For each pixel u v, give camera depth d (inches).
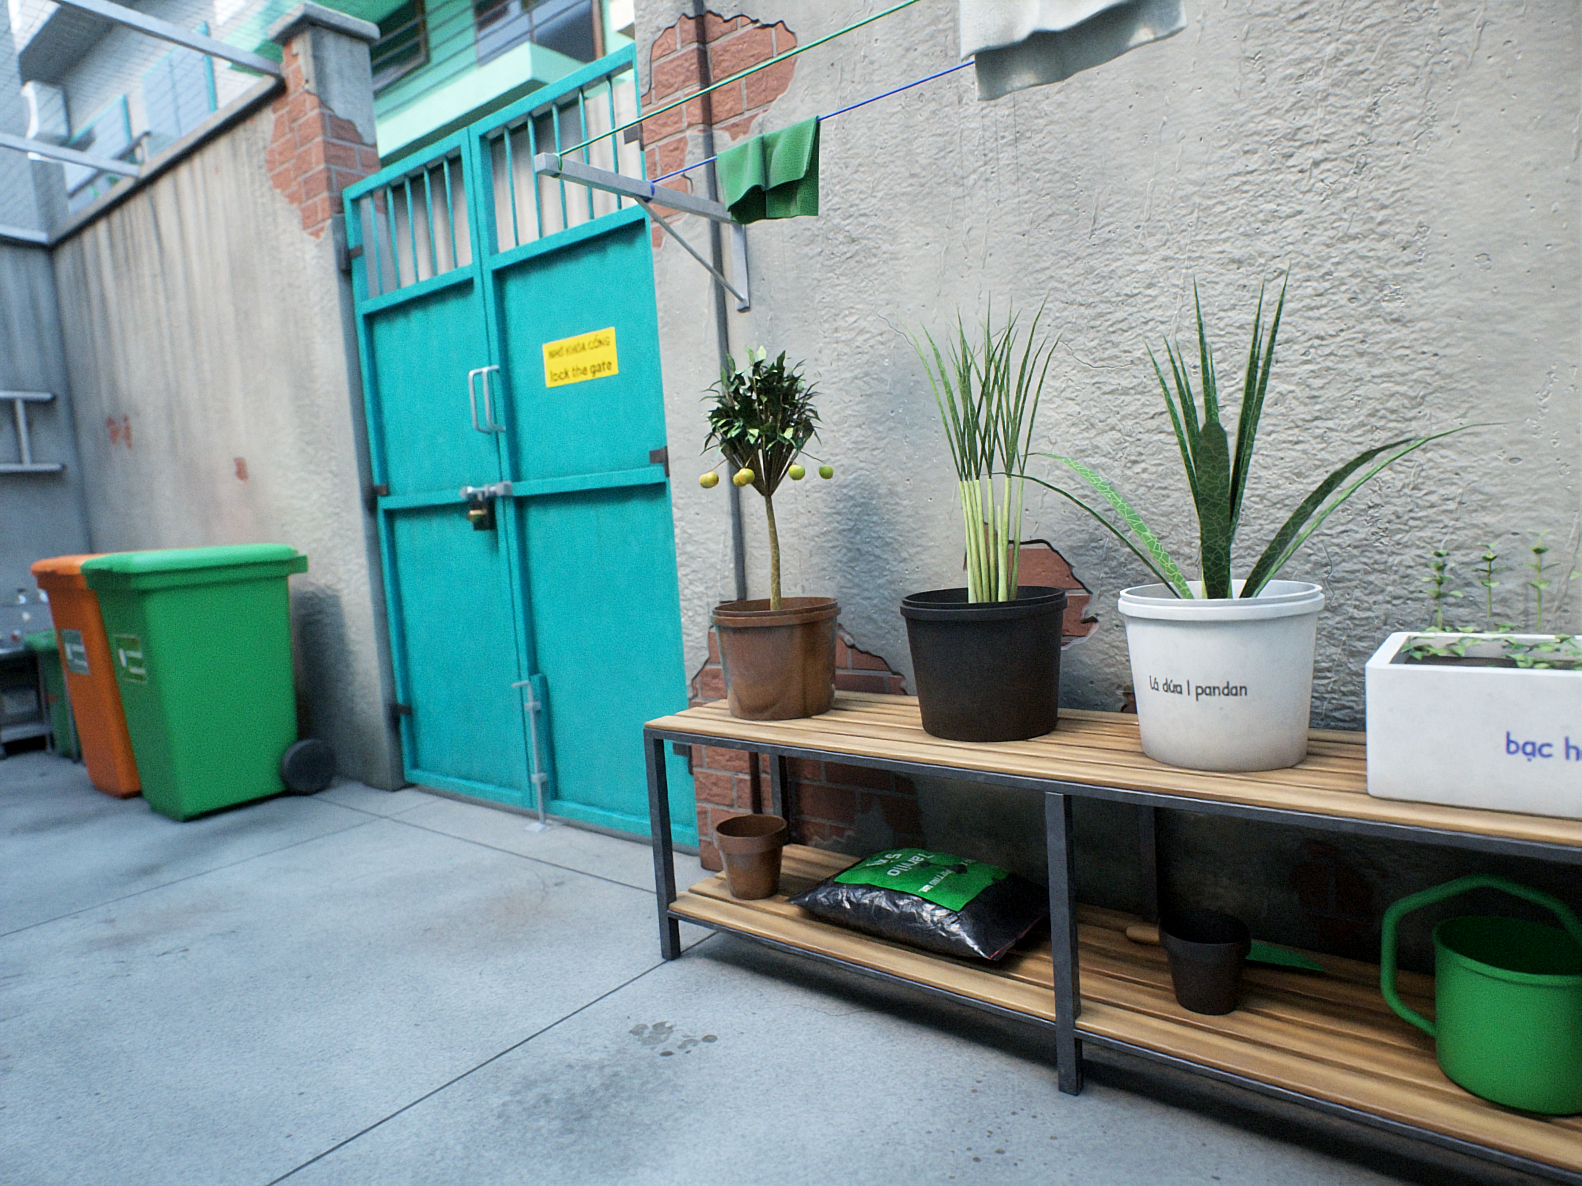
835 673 79.48
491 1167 55.88
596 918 89.53
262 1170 57.03
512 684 114.24
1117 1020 57.92
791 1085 61.74
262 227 144.41
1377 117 58.14
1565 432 54.39
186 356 165.97
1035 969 64.72
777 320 87.45
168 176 162.41
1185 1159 52.58
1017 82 51.03
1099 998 60.70
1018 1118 56.96
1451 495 57.97
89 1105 64.97
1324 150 60.01
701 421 92.92
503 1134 58.82
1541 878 57.35
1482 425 53.04
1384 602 60.72
